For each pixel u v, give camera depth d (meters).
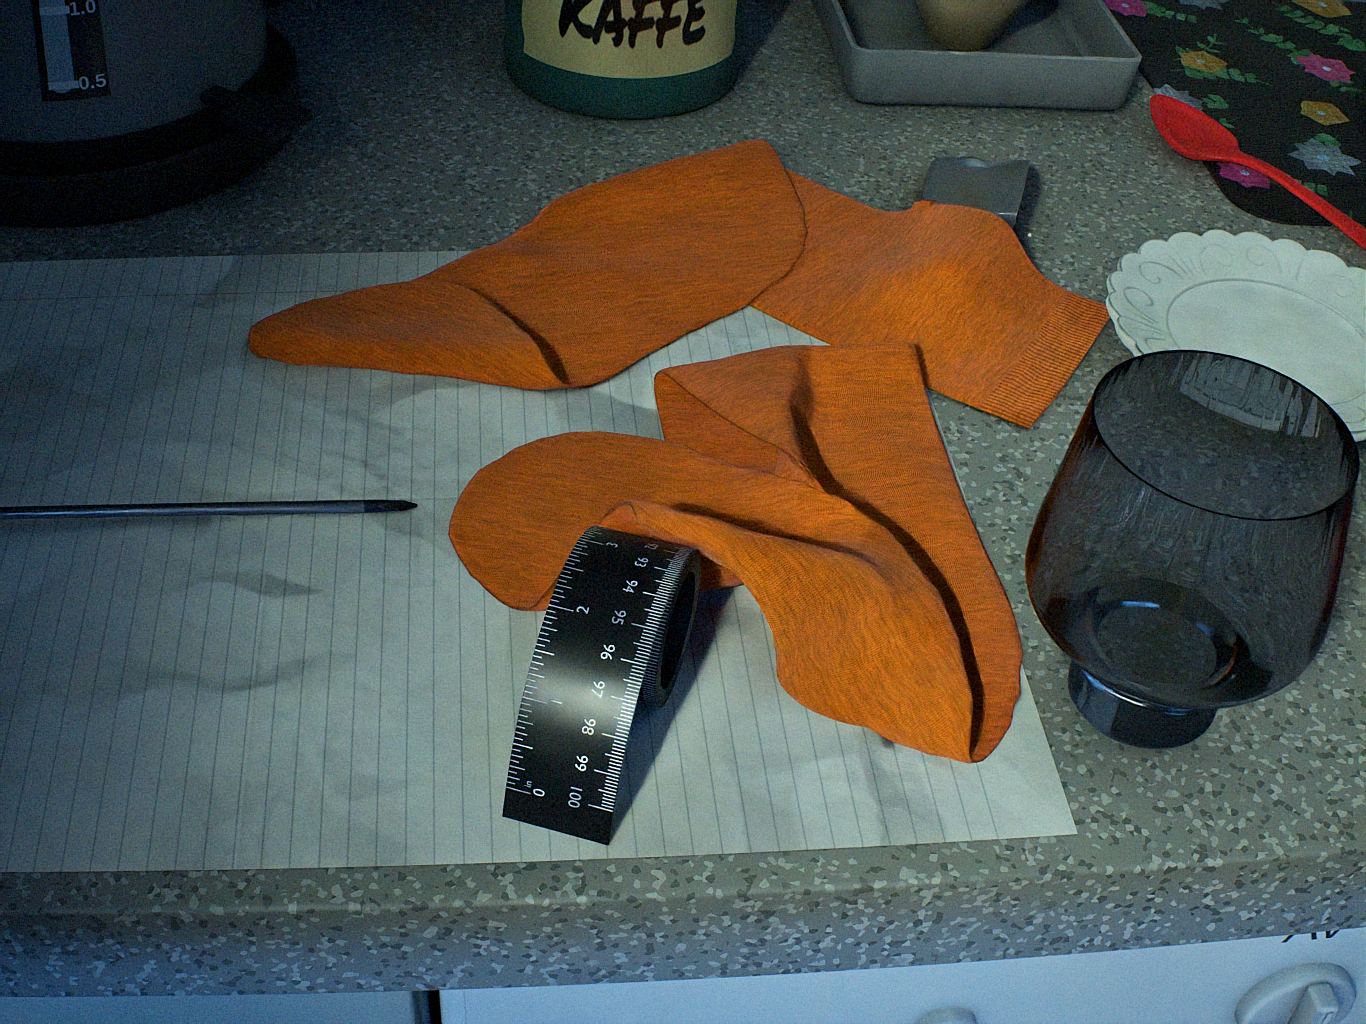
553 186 0.718
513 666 0.509
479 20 0.837
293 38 0.813
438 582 0.534
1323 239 0.730
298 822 0.460
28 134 0.660
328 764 0.476
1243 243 0.673
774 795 0.478
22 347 0.613
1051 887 0.466
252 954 0.450
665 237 0.684
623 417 0.602
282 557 0.538
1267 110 0.820
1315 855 0.472
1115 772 0.491
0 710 0.481
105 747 0.474
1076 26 0.860
